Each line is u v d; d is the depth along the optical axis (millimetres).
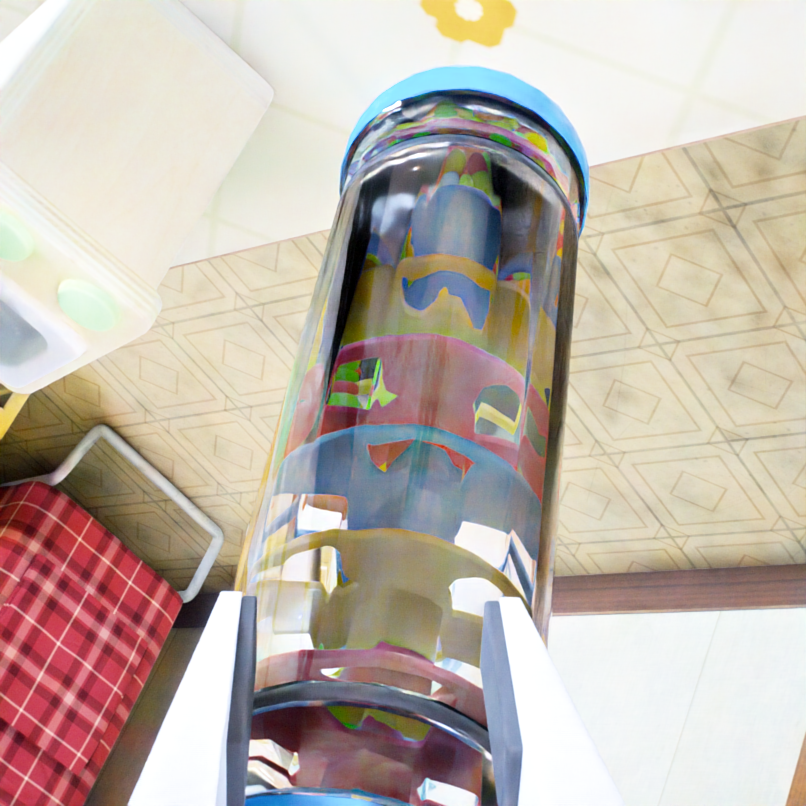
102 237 462
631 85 460
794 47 429
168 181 480
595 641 1976
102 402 2173
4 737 2042
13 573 2095
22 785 2051
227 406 2064
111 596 2193
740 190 1462
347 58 492
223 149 495
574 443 1852
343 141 521
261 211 564
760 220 1481
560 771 177
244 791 190
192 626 2468
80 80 470
